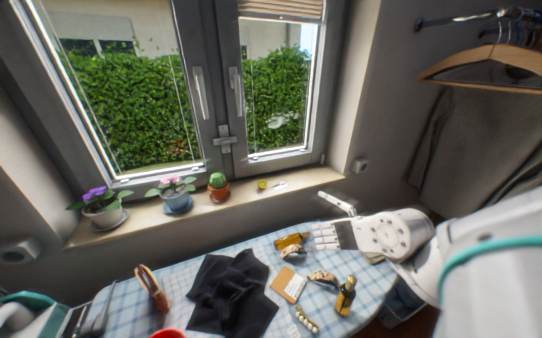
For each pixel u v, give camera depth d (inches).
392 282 22.87
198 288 21.36
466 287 3.63
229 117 28.92
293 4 26.34
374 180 43.17
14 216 19.90
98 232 24.56
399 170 45.35
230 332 18.26
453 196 38.88
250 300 20.56
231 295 20.77
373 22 25.94
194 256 32.46
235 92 25.50
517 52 21.31
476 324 3.02
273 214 35.30
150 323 19.07
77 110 22.96
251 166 34.57
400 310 50.22
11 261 20.39
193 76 24.66
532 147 28.02
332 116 37.34
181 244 30.18
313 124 36.18
